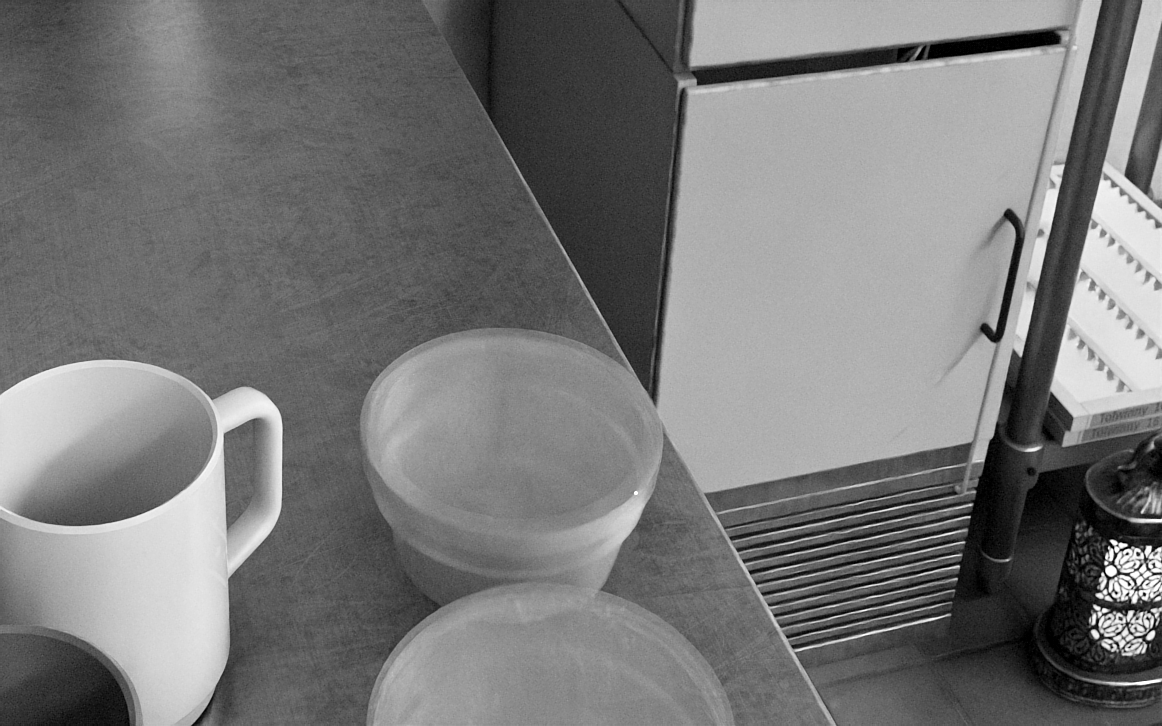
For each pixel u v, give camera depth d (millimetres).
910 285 1746
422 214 838
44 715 483
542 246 823
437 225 831
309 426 701
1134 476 1893
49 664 473
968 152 1689
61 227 805
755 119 1580
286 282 783
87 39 959
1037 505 2264
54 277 772
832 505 1890
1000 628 2073
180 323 751
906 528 1948
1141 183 2477
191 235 808
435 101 932
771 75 1694
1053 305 1907
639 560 651
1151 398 2028
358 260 801
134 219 815
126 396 572
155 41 963
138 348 734
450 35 2097
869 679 1989
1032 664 2023
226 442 689
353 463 684
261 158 870
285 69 948
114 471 586
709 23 1523
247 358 734
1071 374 2078
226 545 560
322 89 933
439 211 842
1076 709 1976
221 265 790
